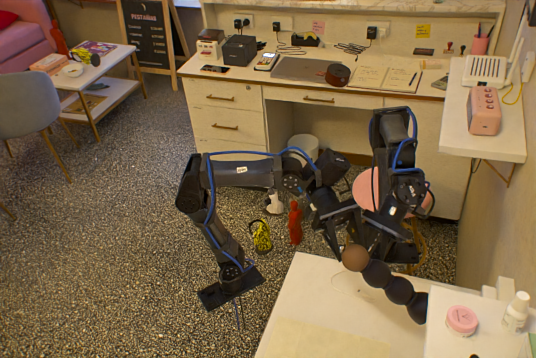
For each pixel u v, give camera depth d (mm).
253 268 1424
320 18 2567
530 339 567
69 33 4817
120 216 2818
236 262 1248
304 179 1093
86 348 2147
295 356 1205
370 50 2510
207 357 2062
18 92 2663
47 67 3310
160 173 3127
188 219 2755
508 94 1358
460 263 2191
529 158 1115
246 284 1378
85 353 2128
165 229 2703
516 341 682
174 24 3941
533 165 1064
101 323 2241
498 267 1276
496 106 1186
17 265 2572
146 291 2365
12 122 2739
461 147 1179
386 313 1286
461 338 688
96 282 2436
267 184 1105
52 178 3160
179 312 2252
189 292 2339
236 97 2467
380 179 1350
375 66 2332
